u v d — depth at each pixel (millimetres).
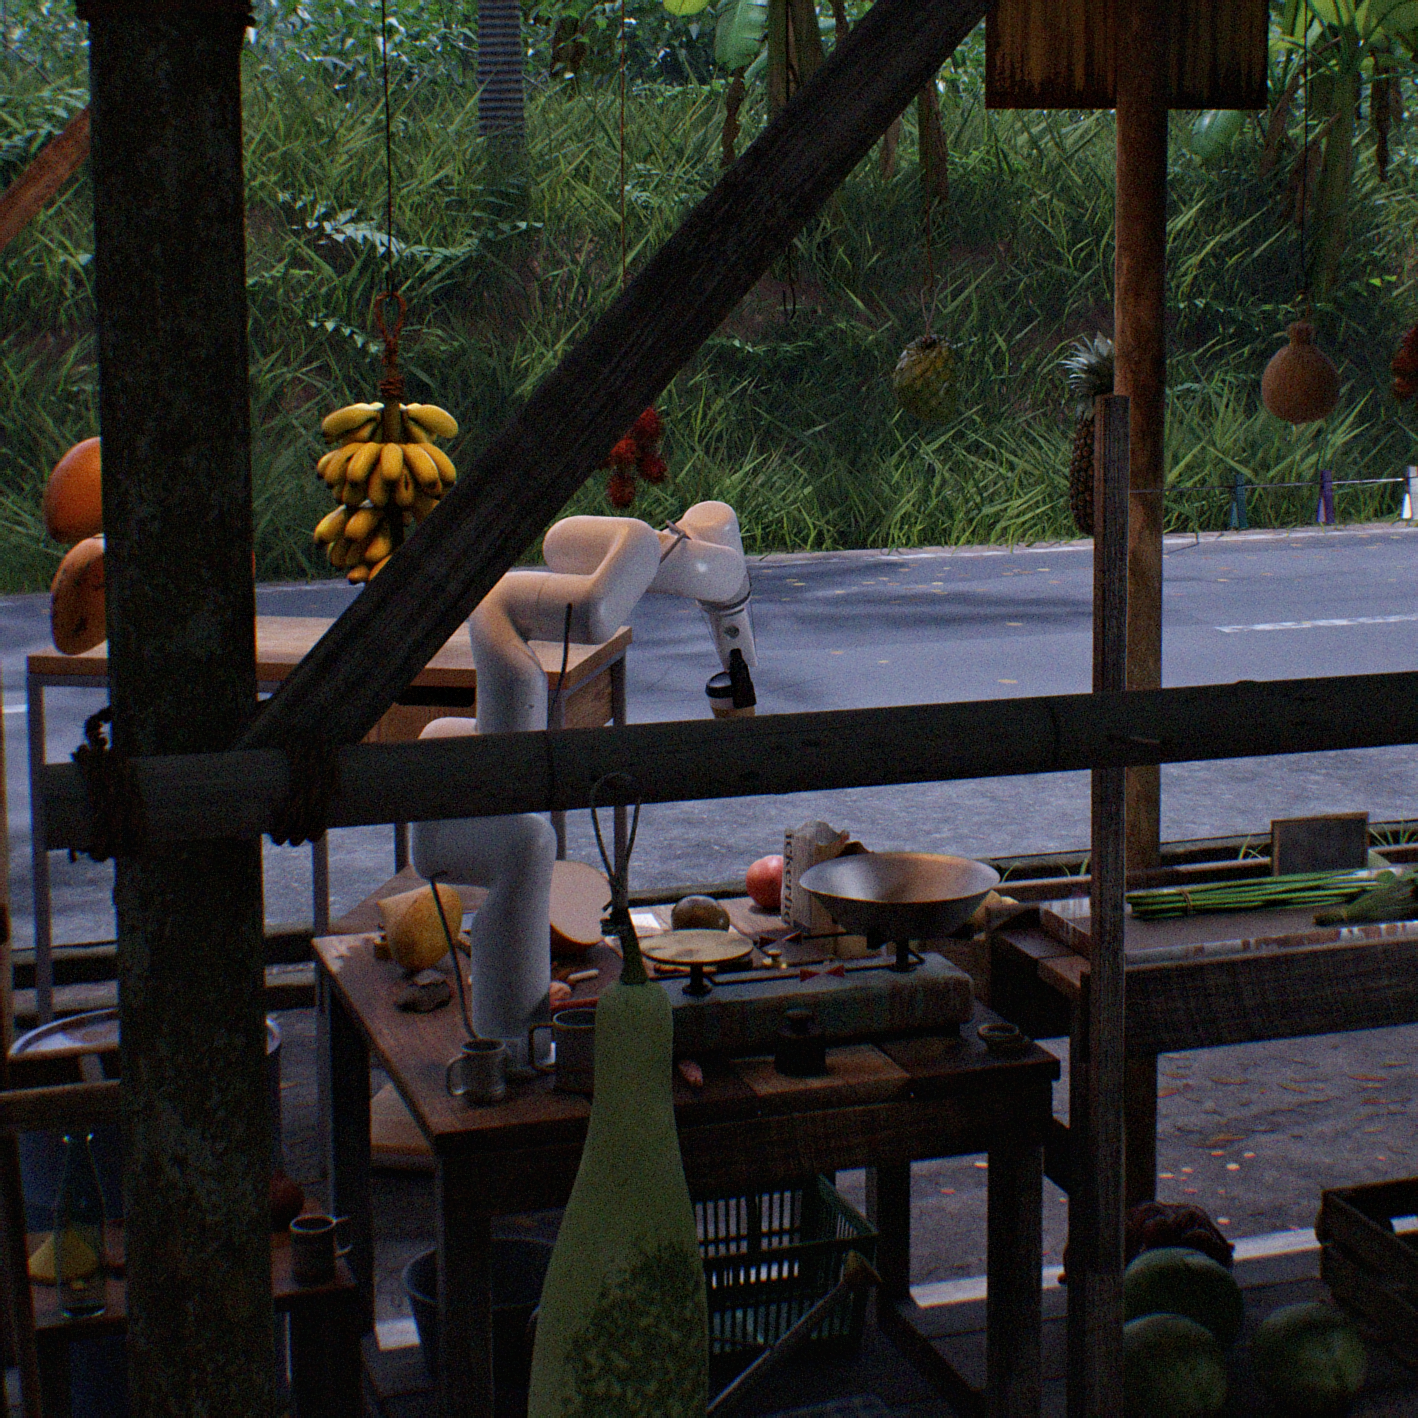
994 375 15187
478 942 3369
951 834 7624
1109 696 1606
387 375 3953
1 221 3801
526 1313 3753
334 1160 3930
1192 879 4399
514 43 16445
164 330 1450
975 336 15604
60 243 14066
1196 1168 5313
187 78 1440
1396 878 3753
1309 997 3535
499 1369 3766
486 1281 3231
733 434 14849
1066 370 15629
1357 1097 5709
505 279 15023
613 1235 1448
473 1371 3237
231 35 1461
